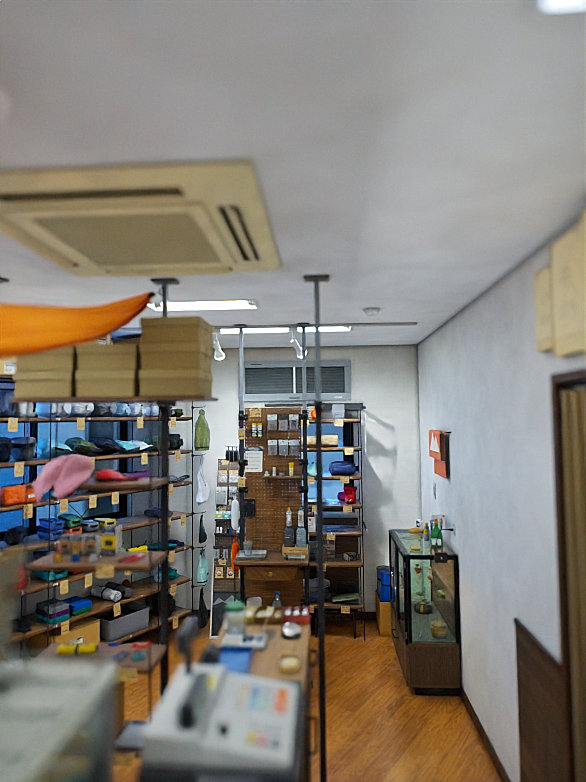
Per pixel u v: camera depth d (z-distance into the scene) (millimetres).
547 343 1948
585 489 1758
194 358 2175
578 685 1791
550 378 1967
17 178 1390
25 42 915
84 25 877
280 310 3209
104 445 3805
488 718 2818
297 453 3623
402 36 911
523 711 2287
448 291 2769
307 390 4810
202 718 1219
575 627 1803
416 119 1165
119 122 1164
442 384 3797
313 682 3572
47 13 851
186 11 850
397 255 2143
